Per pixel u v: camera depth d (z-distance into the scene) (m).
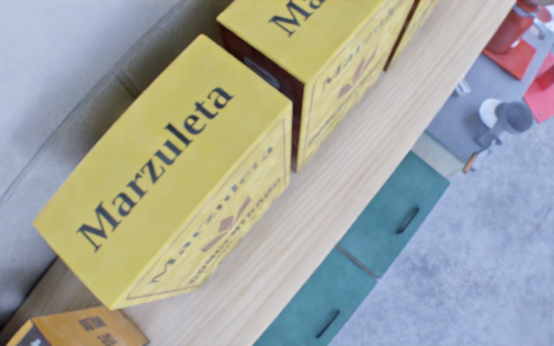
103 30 0.312
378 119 0.530
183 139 0.251
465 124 1.533
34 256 0.440
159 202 0.243
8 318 0.467
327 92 0.330
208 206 0.260
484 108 1.530
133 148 0.250
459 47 0.556
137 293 0.255
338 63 0.292
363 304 2.225
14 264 0.410
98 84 0.354
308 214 0.502
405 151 0.520
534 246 2.291
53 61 0.286
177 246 0.262
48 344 0.287
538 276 2.250
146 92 0.259
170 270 0.290
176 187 0.245
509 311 2.205
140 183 0.245
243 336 0.469
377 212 1.595
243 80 0.260
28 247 0.417
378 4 0.274
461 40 0.558
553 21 1.654
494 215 2.336
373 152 0.520
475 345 2.164
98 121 0.392
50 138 0.342
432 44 0.556
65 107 0.334
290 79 0.272
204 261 0.381
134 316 0.473
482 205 2.349
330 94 0.345
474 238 2.305
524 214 2.336
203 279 0.454
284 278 0.485
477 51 0.555
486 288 2.239
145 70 0.404
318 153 0.519
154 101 0.257
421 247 2.295
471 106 1.550
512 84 1.575
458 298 2.228
